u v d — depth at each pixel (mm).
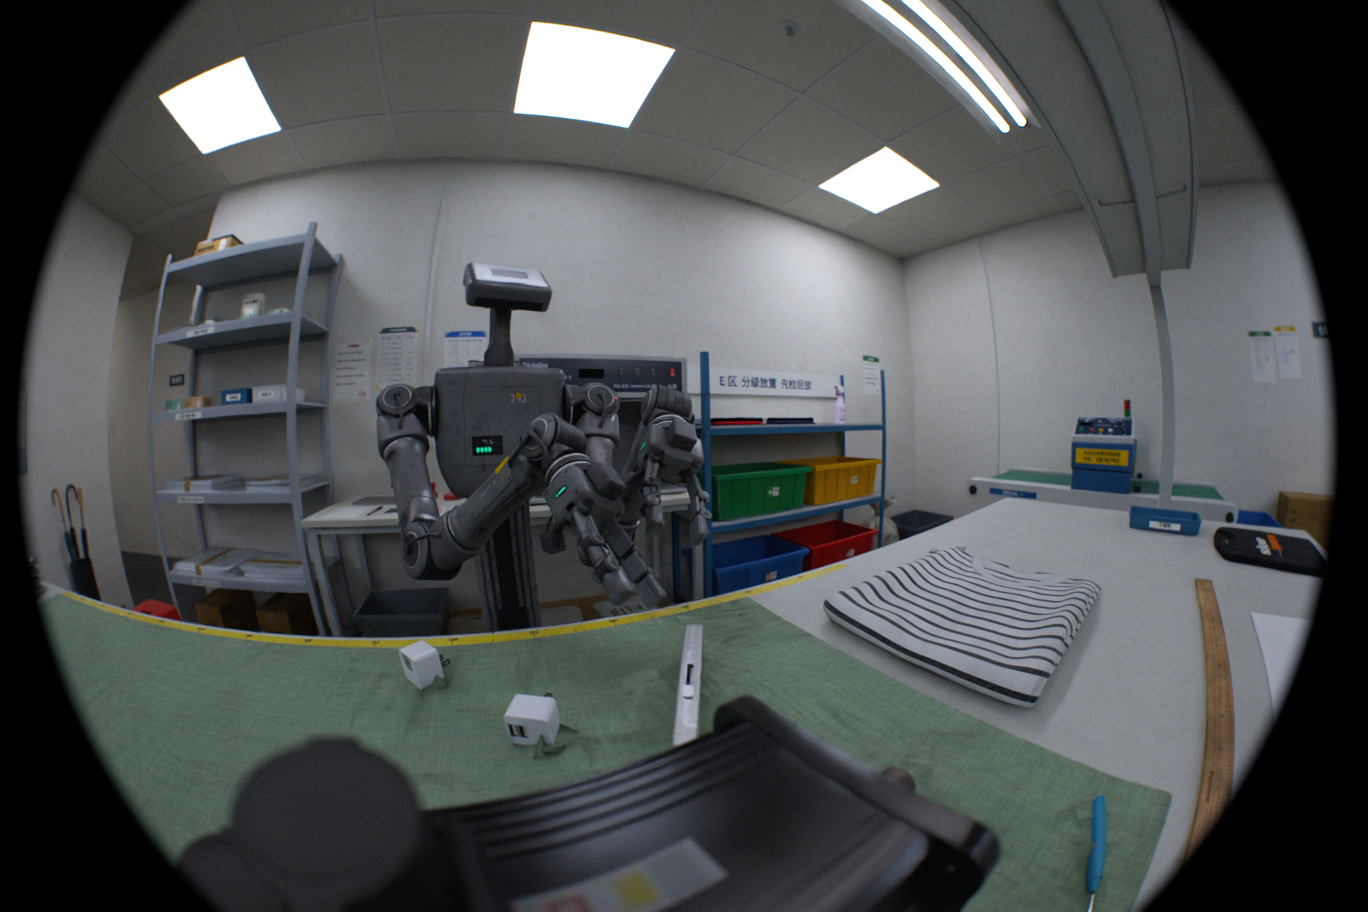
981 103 600
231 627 944
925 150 1531
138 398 1261
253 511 1254
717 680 341
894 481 3063
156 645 140
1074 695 189
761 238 2431
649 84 1283
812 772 96
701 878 60
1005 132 673
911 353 3141
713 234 2281
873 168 1809
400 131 1256
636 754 241
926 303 2933
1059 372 1921
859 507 2878
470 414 746
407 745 208
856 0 420
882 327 2957
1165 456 485
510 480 497
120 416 1109
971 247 2428
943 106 1154
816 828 73
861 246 2859
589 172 1942
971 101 618
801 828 74
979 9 141
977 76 535
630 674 354
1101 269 1475
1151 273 414
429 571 531
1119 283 1371
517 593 979
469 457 748
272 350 1287
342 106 926
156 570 1254
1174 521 391
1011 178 1512
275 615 1040
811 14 829
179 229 931
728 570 1911
